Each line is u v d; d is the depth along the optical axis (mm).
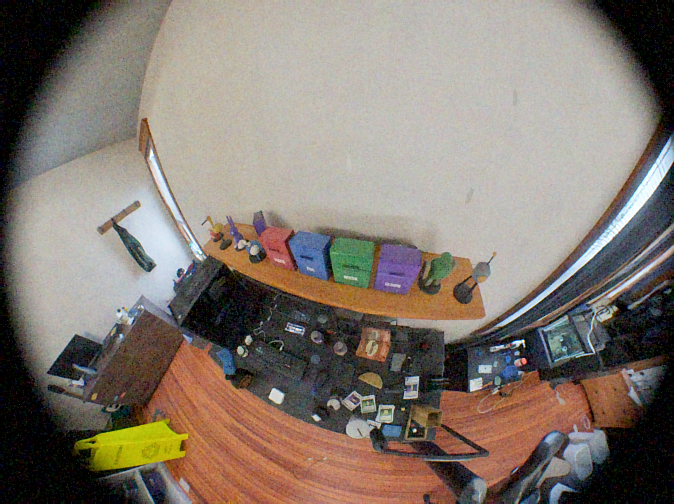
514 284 341
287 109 230
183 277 1255
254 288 602
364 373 546
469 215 278
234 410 510
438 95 144
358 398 446
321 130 258
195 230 861
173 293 1094
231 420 409
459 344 953
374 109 204
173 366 559
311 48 118
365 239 422
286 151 306
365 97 190
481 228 283
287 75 167
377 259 376
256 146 306
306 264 312
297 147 294
